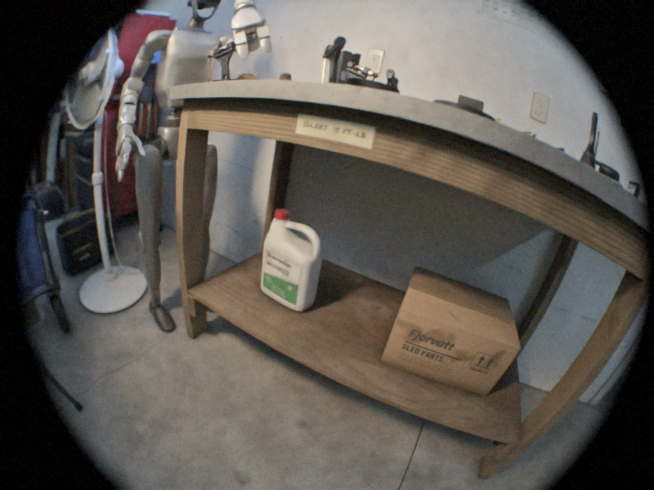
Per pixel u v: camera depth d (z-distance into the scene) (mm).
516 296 966
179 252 840
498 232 933
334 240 1253
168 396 734
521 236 893
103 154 1220
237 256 1561
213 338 1033
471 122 357
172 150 805
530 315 906
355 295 1080
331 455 698
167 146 787
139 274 1215
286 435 736
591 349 419
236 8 483
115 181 1269
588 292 798
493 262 975
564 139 693
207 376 863
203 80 755
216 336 1047
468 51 742
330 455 697
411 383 722
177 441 604
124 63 1040
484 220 945
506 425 585
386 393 680
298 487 580
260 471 602
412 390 699
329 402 886
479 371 674
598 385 831
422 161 447
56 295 701
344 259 1262
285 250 858
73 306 887
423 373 745
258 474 592
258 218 1403
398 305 1070
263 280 955
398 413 878
